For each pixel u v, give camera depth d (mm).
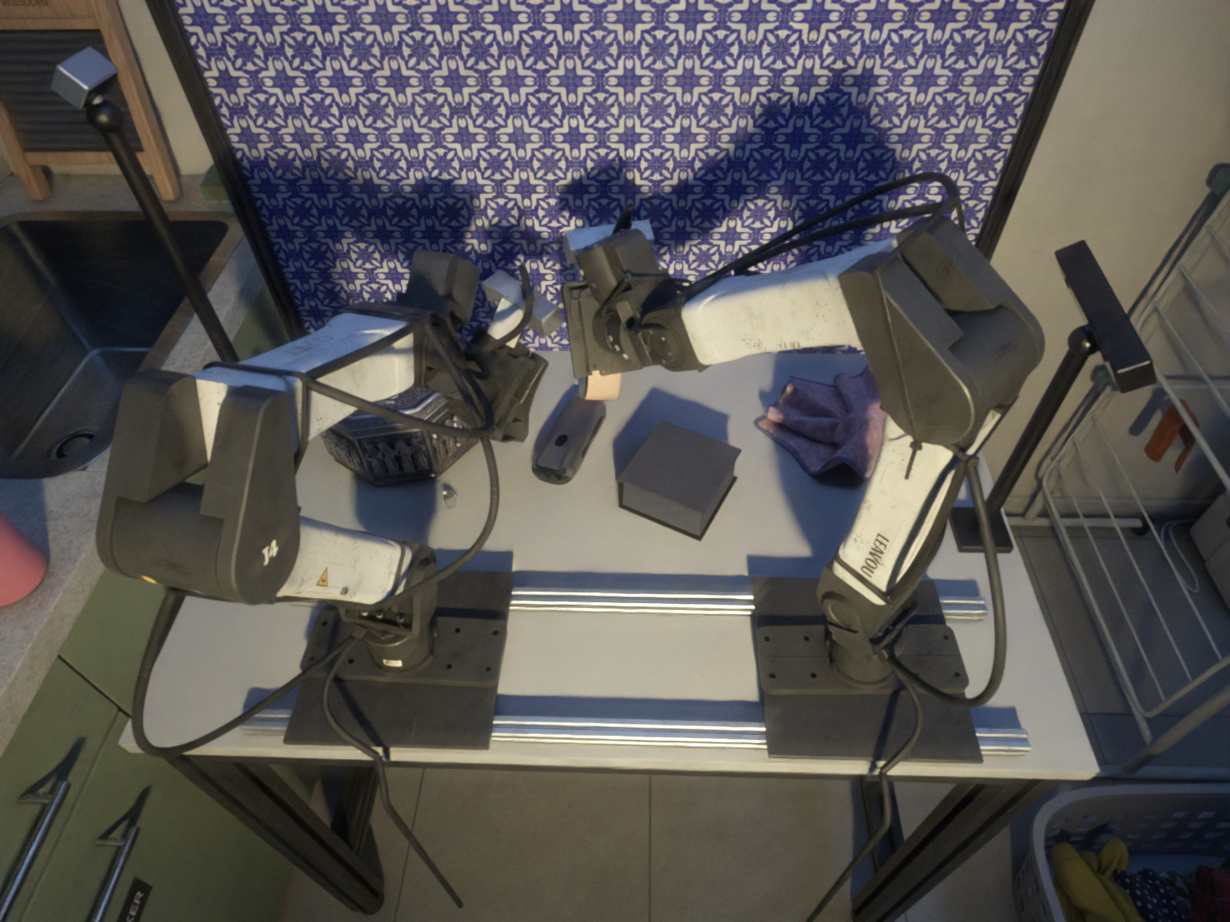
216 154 903
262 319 1209
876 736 725
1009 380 477
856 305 478
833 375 1092
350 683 768
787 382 1006
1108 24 1094
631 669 802
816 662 764
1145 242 1352
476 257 1019
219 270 1120
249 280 1119
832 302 513
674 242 992
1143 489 1848
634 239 686
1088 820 1316
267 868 1249
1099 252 1370
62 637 767
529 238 995
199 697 789
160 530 433
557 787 1511
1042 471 1812
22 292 1253
